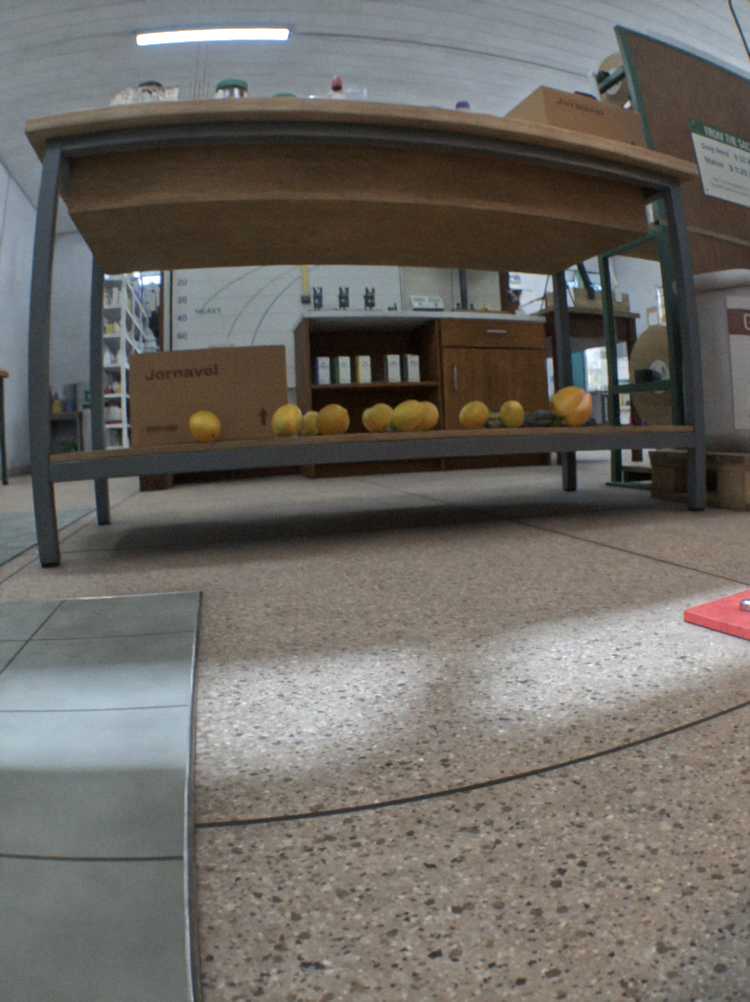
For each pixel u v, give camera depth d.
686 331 1.340
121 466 1.045
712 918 0.193
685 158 1.686
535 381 3.269
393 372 3.155
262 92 4.761
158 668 0.532
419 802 0.324
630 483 2.025
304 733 0.417
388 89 4.892
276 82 4.605
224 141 1.053
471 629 0.639
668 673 0.474
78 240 7.685
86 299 7.825
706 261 1.729
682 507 1.464
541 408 3.292
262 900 0.238
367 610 0.730
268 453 1.112
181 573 0.964
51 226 0.963
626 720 0.401
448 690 0.485
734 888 0.208
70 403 7.837
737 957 0.165
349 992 0.180
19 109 4.056
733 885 0.210
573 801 0.310
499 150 1.171
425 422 1.396
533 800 0.316
